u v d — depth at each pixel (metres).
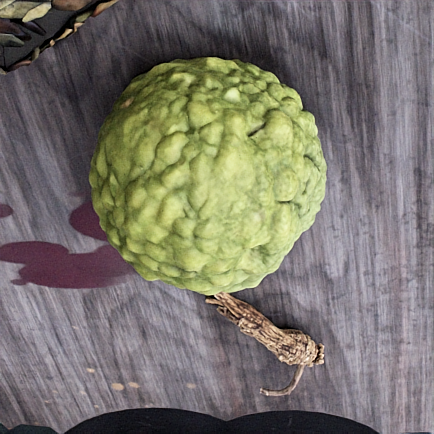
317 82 0.290
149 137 0.253
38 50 0.267
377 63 0.284
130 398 0.406
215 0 0.274
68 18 0.261
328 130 0.302
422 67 0.284
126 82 0.296
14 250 0.348
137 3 0.277
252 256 0.261
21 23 0.262
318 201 0.272
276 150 0.252
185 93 0.257
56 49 0.290
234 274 0.264
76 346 0.385
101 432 0.089
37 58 0.292
